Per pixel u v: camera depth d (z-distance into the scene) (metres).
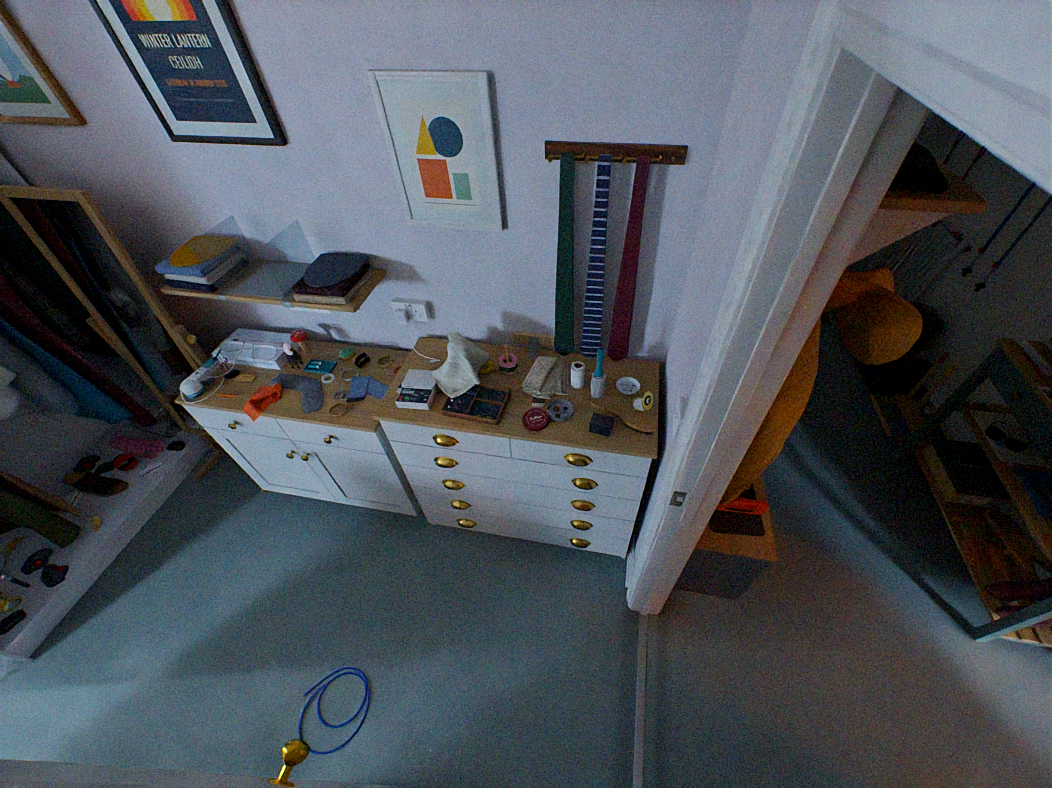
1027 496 1.776
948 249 2.788
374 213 1.527
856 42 0.432
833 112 0.534
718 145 1.178
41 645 1.927
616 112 1.168
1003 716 1.664
